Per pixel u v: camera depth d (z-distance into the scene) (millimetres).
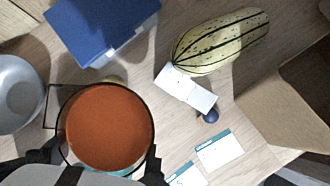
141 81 509
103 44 457
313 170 637
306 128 270
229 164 462
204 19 508
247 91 367
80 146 244
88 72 530
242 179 455
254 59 482
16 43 565
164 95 498
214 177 463
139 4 458
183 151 477
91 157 244
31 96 537
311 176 618
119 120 240
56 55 546
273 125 363
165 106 495
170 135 485
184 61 363
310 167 648
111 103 240
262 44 484
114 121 241
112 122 241
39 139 524
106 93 240
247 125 467
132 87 511
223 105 478
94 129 242
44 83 541
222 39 370
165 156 481
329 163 1207
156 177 203
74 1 478
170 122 489
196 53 358
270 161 453
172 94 458
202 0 514
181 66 368
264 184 1085
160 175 206
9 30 527
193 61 361
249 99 380
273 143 422
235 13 416
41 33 559
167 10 523
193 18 512
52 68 543
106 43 457
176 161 477
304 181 1077
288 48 476
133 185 178
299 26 479
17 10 496
